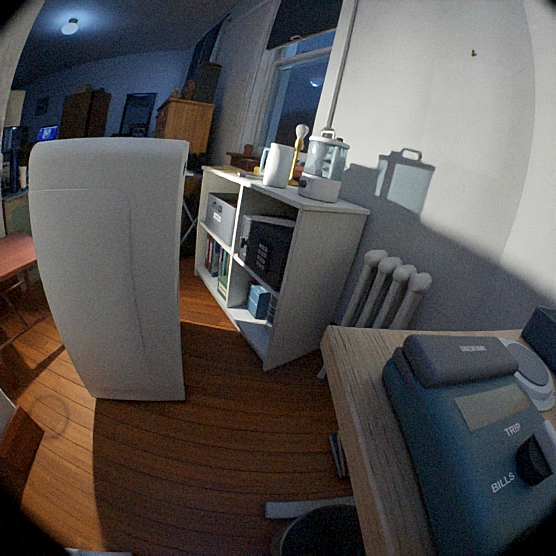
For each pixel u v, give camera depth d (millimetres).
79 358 497
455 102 599
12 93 432
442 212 729
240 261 1077
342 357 160
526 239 475
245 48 1618
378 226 946
